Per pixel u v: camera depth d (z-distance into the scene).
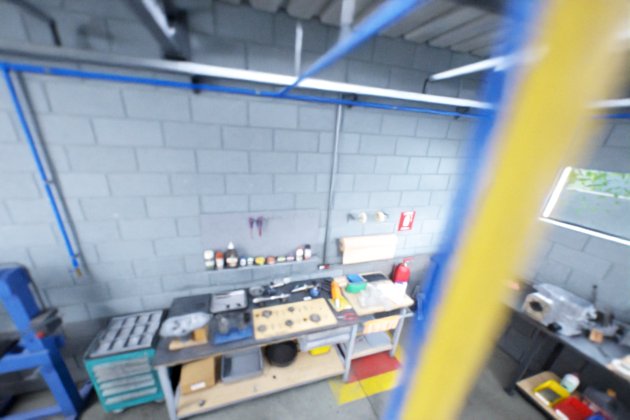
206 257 2.014
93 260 1.856
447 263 0.432
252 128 1.838
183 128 1.702
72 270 1.784
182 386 1.952
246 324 1.922
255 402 2.128
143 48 1.477
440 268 0.441
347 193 2.317
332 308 2.155
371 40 1.855
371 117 2.094
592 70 0.242
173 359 1.597
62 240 1.741
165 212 1.881
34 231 1.668
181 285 2.160
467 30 1.693
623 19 0.229
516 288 2.437
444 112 2.234
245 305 2.086
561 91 0.254
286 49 1.708
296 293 2.332
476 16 1.502
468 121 2.427
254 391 2.051
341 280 2.617
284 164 2.021
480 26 1.626
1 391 2.033
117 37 1.423
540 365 2.488
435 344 0.439
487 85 2.327
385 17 0.551
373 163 2.277
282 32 1.661
